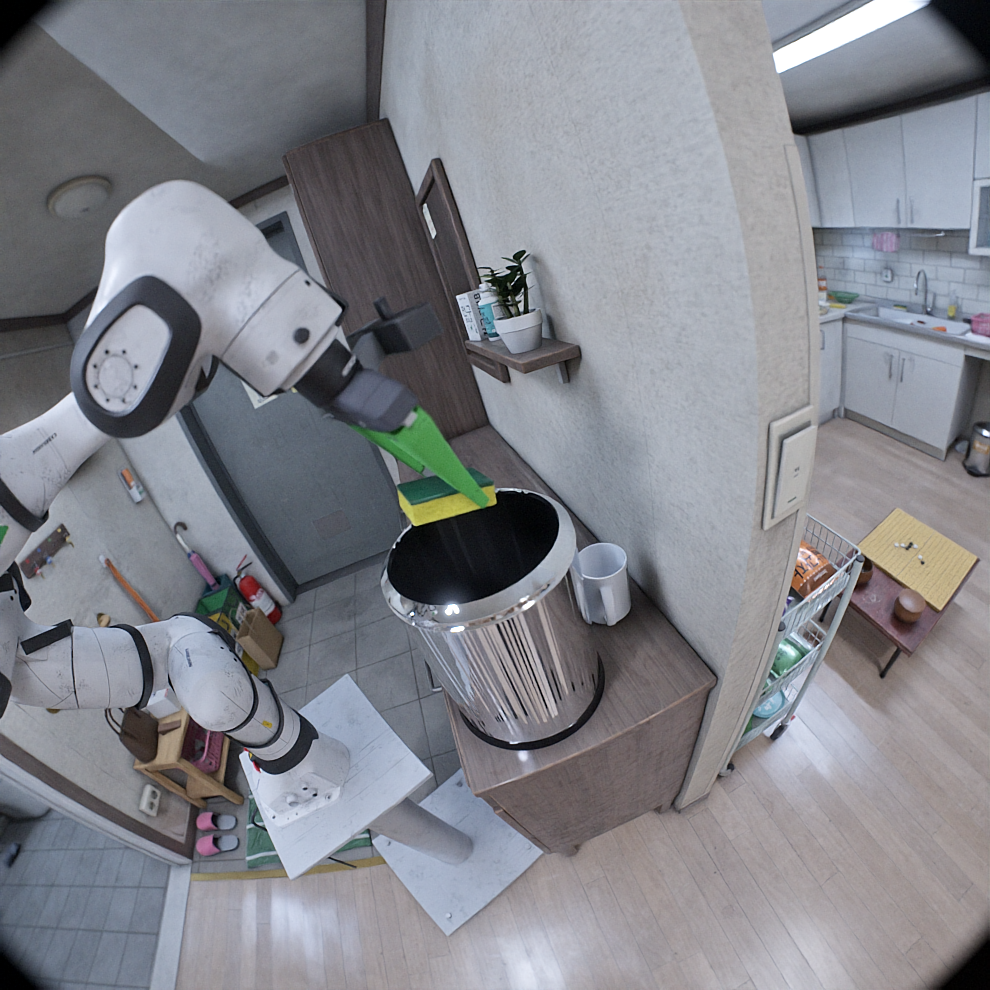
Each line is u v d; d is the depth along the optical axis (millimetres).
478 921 785
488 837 1028
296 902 872
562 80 276
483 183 612
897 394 1756
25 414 1014
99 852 967
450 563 591
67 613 1041
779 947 472
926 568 942
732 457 352
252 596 2198
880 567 1066
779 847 696
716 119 174
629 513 656
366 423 268
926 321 1550
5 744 561
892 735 768
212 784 1156
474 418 1607
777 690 787
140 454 1786
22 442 197
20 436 196
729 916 595
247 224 202
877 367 1844
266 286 213
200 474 1957
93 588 1243
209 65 489
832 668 1082
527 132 395
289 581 2518
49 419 222
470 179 657
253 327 218
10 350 933
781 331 265
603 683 567
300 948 720
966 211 919
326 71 726
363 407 256
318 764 567
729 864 723
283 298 222
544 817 627
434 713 1538
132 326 168
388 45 622
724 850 766
